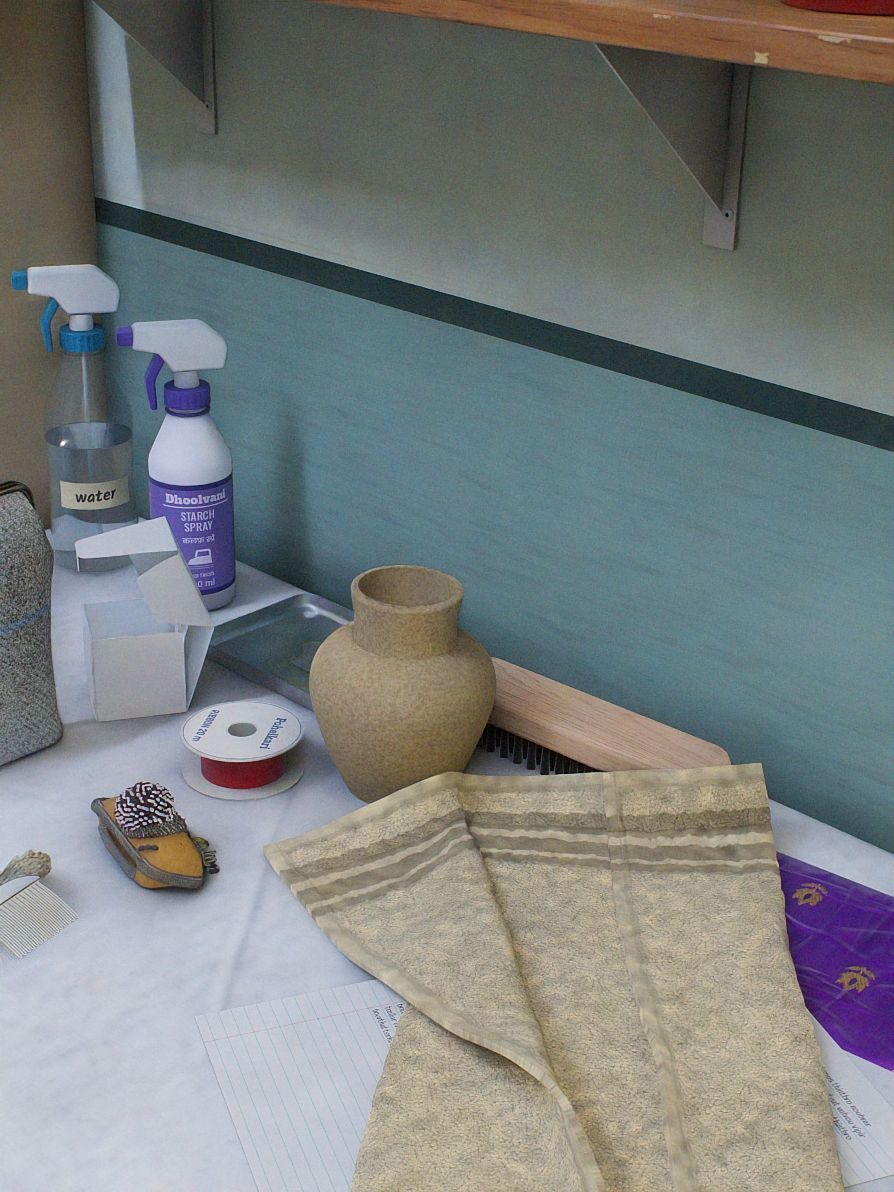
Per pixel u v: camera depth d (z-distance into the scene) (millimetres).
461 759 1075
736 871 1018
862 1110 851
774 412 1040
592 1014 905
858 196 962
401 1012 910
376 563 1328
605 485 1148
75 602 1345
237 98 1286
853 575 1035
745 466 1066
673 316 1071
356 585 1059
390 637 1043
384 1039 891
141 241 1413
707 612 1119
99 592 1362
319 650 1081
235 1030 895
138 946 957
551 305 1136
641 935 961
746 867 1022
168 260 1396
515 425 1188
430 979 900
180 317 1407
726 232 1024
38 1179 799
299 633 1301
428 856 1026
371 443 1293
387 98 1183
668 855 1033
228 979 933
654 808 1049
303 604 1338
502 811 1076
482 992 884
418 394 1244
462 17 855
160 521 1189
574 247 1109
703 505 1097
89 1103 845
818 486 1034
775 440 1045
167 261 1398
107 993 920
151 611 1159
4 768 1123
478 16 848
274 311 1326
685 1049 876
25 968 938
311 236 1274
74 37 1381
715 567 1104
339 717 1048
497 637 1260
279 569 1413
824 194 976
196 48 1288
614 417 1126
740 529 1082
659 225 1059
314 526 1366
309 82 1230
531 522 1204
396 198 1204
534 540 1207
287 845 1039
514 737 1149
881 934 981
